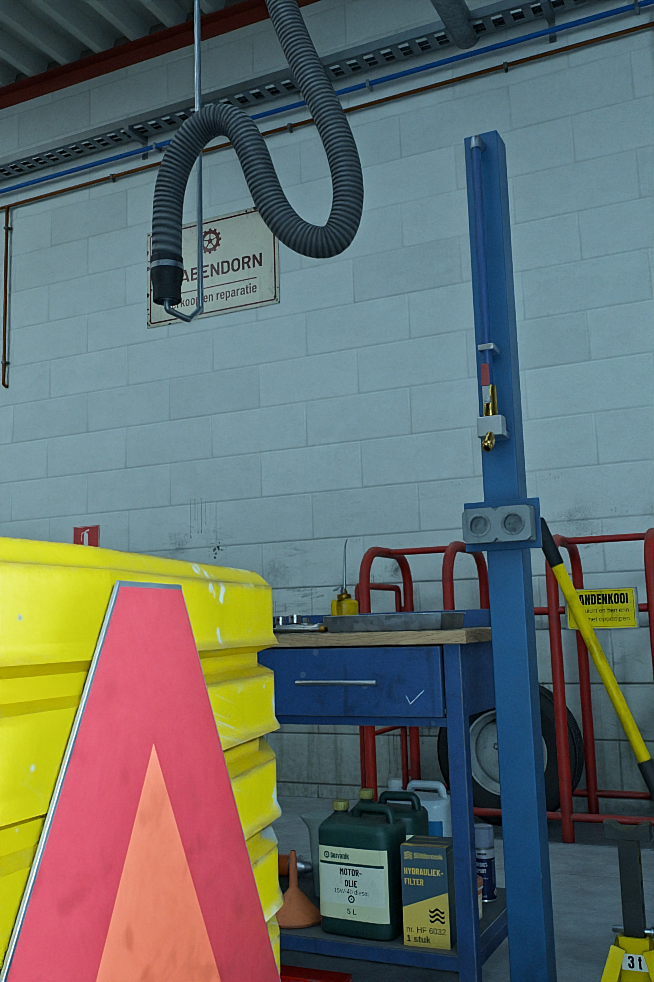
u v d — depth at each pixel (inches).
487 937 83.65
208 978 18.50
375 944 82.25
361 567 165.53
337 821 86.83
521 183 187.06
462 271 190.25
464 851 79.64
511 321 85.45
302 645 87.55
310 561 197.20
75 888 14.52
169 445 216.19
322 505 197.53
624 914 74.81
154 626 17.48
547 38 188.34
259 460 205.47
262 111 216.25
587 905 113.80
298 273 206.81
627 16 181.81
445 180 194.25
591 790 164.17
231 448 208.88
